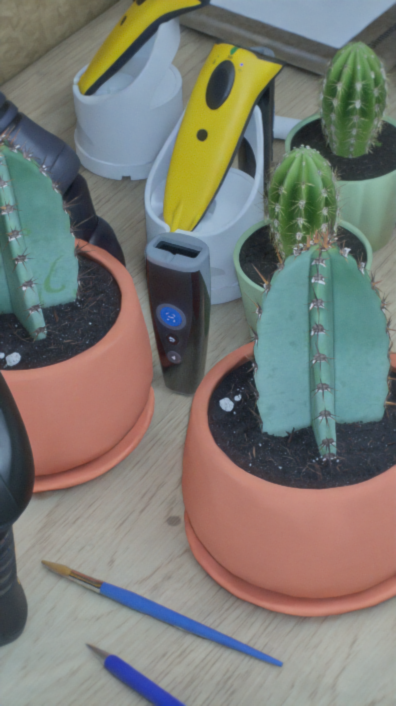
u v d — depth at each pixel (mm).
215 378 1036
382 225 1256
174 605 1039
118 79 1357
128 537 1080
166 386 1173
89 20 1524
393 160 1235
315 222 1122
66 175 1188
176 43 1303
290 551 984
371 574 999
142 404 1111
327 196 1108
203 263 1094
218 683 996
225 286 1231
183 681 998
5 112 1180
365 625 1023
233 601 1040
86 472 1103
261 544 988
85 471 1105
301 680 996
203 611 1035
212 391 1030
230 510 989
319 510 966
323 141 1244
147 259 1103
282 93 1430
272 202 1116
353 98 1201
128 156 1336
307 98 1424
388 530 985
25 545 1077
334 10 1477
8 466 916
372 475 982
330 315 950
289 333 968
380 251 1276
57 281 1085
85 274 1119
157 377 1185
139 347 1092
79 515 1094
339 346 975
